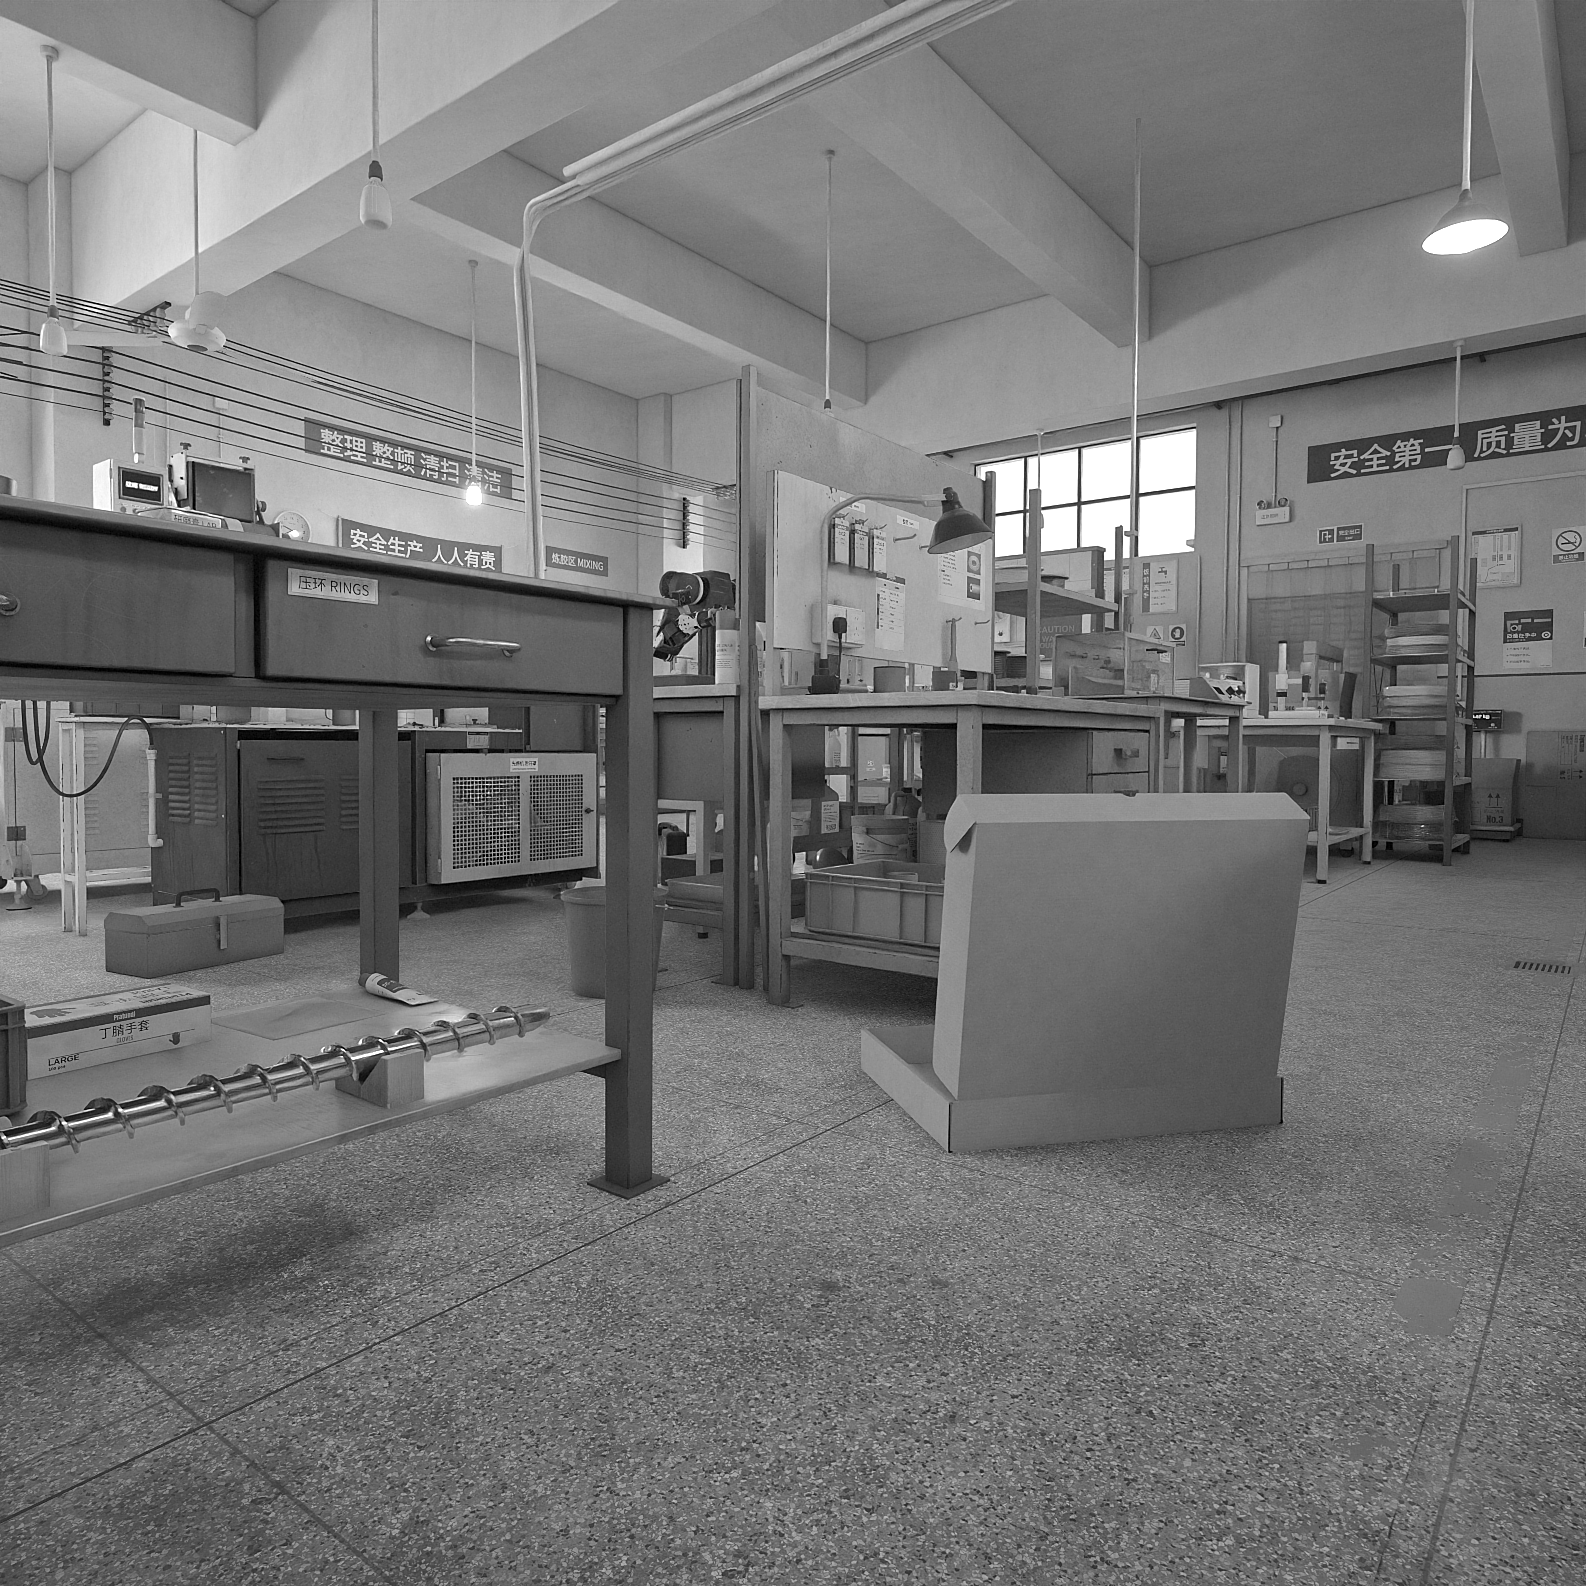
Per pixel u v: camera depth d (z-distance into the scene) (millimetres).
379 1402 1053
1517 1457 981
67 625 984
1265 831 1749
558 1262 1340
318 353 8594
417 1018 1720
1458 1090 2034
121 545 1017
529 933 3662
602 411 10957
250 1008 1779
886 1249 1379
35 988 2807
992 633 3869
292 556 1149
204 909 3087
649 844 1565
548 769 4253
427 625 1277
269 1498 919
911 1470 959
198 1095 1166
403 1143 1735
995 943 1672
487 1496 923
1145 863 1708
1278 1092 1846
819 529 2767
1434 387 8289
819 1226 1444
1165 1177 1615
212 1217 1461
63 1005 1505
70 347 6906
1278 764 6424
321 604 1173
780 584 2646
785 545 2658
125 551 1020
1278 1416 1039
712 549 12309
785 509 2654
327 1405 1048
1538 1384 1094
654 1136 1772
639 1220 1459
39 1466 958
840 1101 1952
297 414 8471
